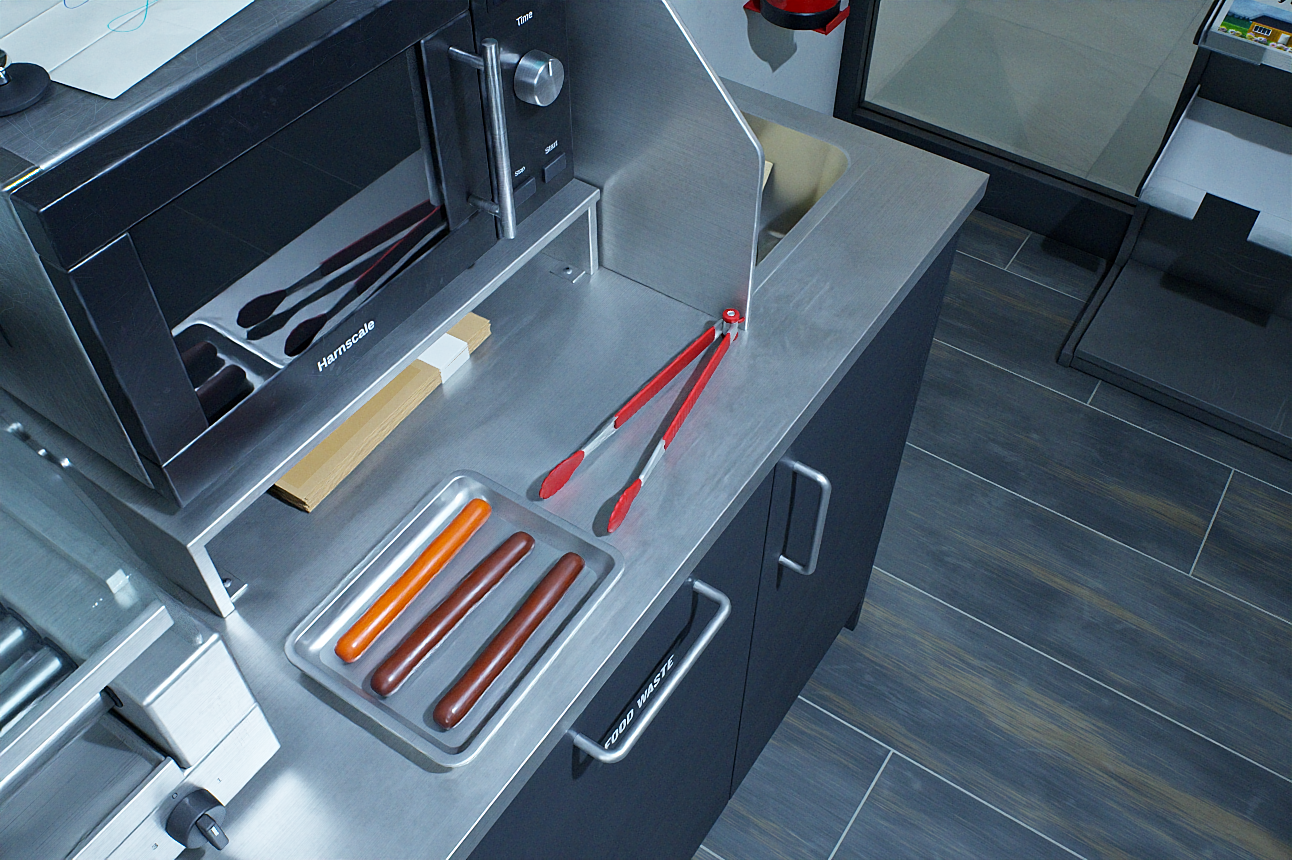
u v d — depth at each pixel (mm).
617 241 1112
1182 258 2467
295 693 831
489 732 788
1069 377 2377
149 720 658
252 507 944
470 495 947
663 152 1000
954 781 1784
